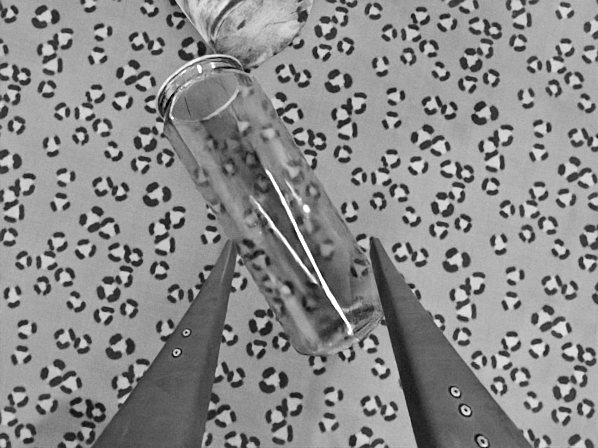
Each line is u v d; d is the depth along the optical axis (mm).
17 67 223
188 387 106
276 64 225
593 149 225
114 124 222
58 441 212
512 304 219
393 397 216
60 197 220
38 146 221
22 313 216
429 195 222
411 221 221
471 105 226
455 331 218
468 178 223
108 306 216
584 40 229
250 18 177
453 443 92
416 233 221
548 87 227
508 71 227
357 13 228
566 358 218
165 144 222
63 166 221
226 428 214
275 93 224
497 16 229
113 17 226
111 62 224
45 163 221
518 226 222
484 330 218
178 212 220
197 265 218
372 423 215
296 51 226
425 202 222
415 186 222
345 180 222
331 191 222
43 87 223
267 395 215
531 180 223
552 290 220
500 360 218
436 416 98
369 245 220
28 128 221
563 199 223
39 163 220
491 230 222
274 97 224
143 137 222
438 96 226
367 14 228
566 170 224
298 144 223
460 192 223
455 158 224
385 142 224
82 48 224
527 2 229
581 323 219
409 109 225
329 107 224
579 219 223
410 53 227
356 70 226
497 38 228
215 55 166
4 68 223
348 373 216
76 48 224
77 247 218
